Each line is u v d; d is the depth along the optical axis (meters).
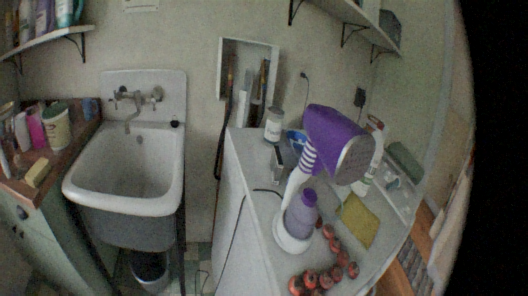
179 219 0.541
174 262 1.118
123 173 0.872
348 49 0.819
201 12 0.724
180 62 0.797
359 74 0.887
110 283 0.717
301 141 0.714
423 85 0.373
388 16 0.507
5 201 0.334
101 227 0.512
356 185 0.432
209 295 0.938
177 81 0.801
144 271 1.014
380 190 0.436
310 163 0.306
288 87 0.886
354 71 0.877
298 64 0.842
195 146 0.963
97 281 0.632
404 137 0.583
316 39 0.795
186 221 1.179
